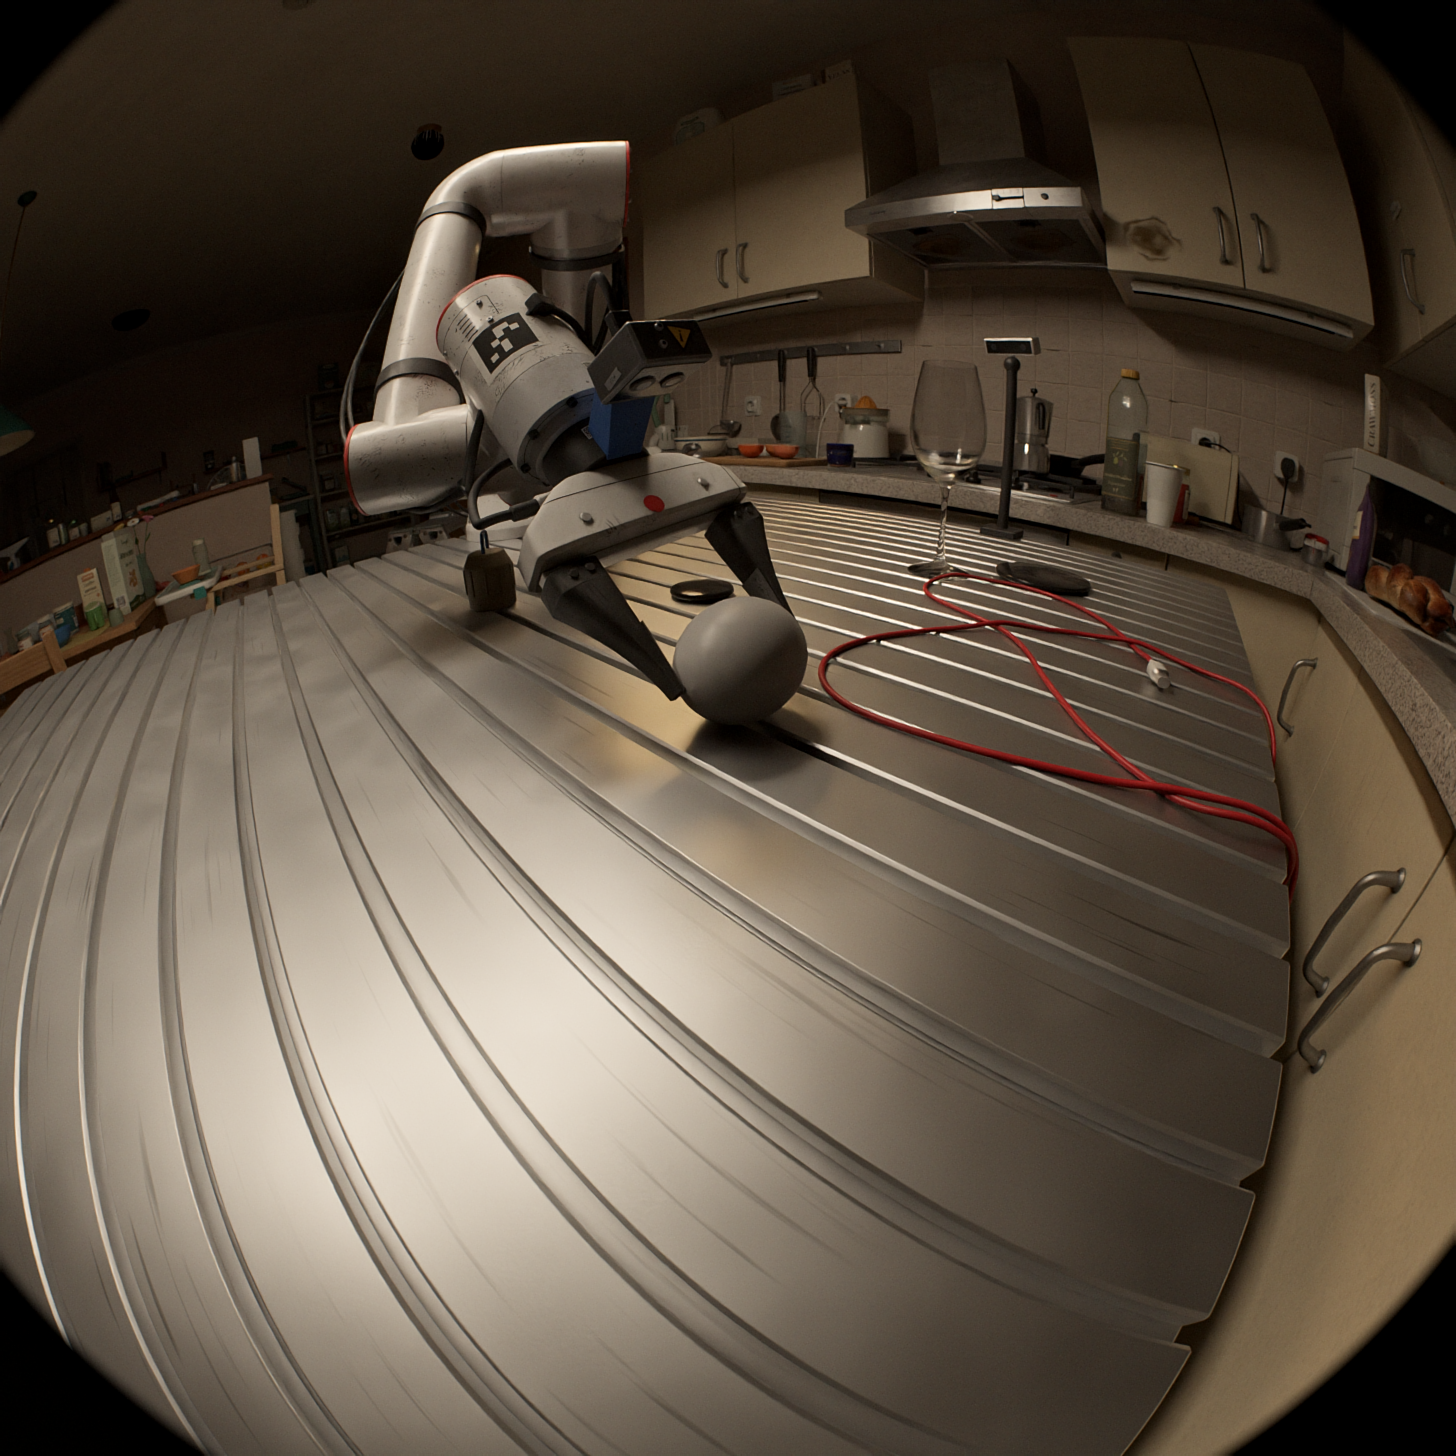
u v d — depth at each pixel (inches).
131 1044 3.58
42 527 84.29
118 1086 2.94
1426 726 6.83
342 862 7.55
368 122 44.35
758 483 56.15
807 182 46.02
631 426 10.61
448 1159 3.78
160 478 117.32
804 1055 5.08
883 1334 2.29
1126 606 19.34
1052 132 32.97
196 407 118.37
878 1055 5.00
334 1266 2.35
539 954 6.33
